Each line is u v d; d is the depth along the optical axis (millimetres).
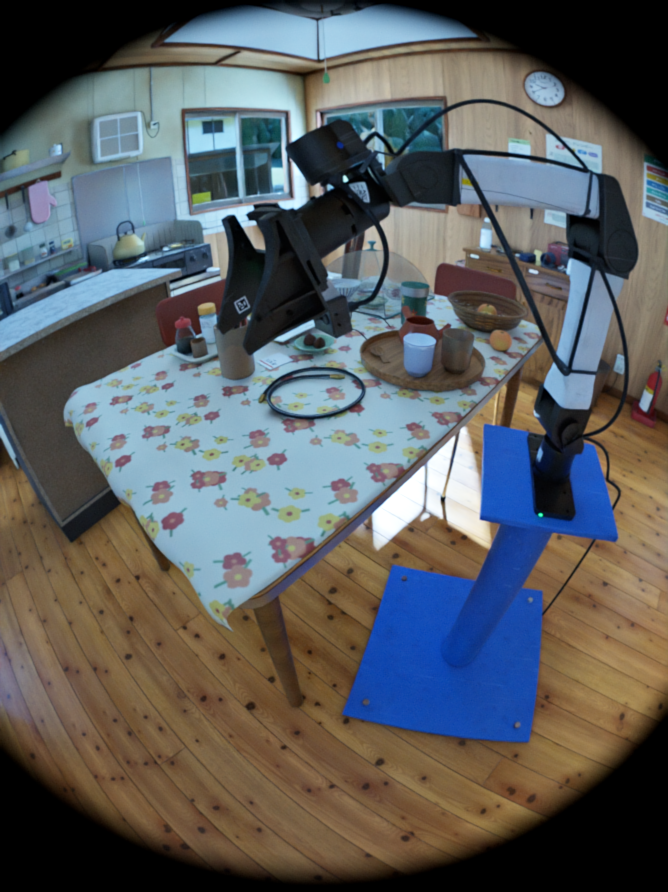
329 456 645
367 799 665
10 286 1704
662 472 1502
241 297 382
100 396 850
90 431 728
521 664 918
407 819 603
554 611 1052
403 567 1257
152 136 1885
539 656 926
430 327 889
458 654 909
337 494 575
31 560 1272
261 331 334
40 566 1253
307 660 1021
